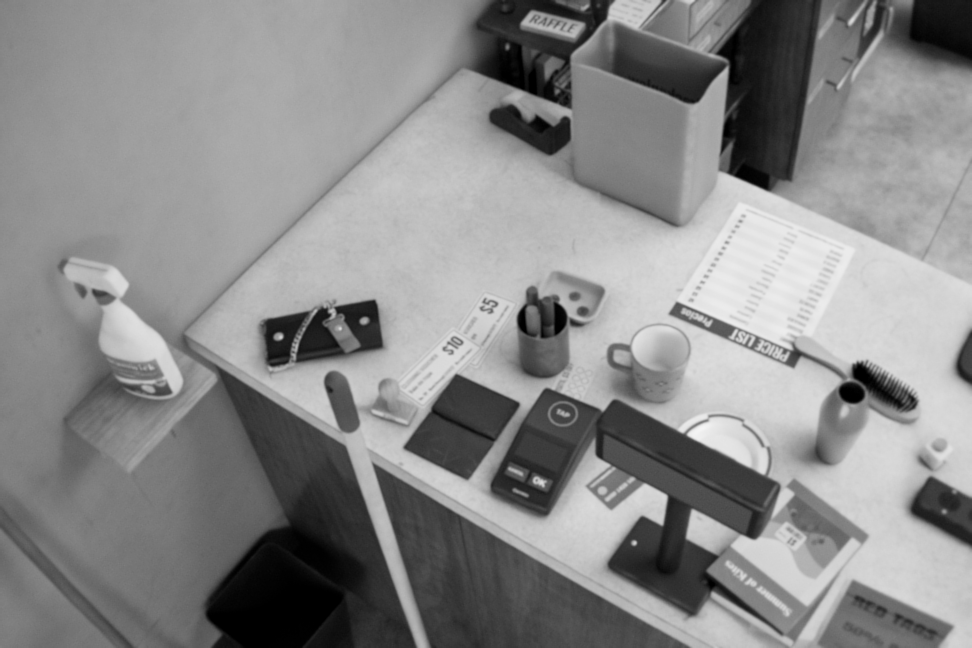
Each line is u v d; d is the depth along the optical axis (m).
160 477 1.835
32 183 1.319
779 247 1.737
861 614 1.197
